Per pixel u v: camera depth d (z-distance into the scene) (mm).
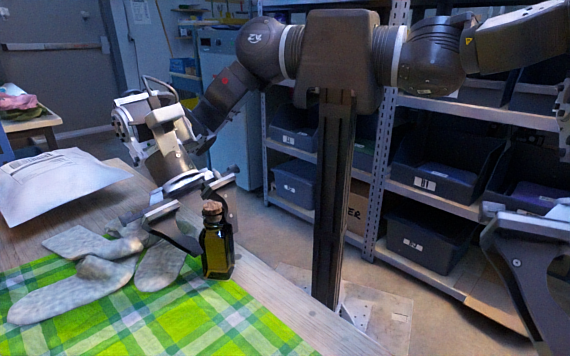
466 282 1543
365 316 896
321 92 590
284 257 1874
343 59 523
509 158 1487
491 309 1393
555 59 1303
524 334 1280
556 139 3143
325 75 545
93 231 541
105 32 3899
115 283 417
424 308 1531
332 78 542
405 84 523
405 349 814
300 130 2178
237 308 393
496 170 1342
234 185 462
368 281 1697
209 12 4651
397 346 822
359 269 1782
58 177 567
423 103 1349
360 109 544
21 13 3343
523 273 192
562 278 1596
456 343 1360
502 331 1415
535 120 1095
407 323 887
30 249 496
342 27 504
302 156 1970
